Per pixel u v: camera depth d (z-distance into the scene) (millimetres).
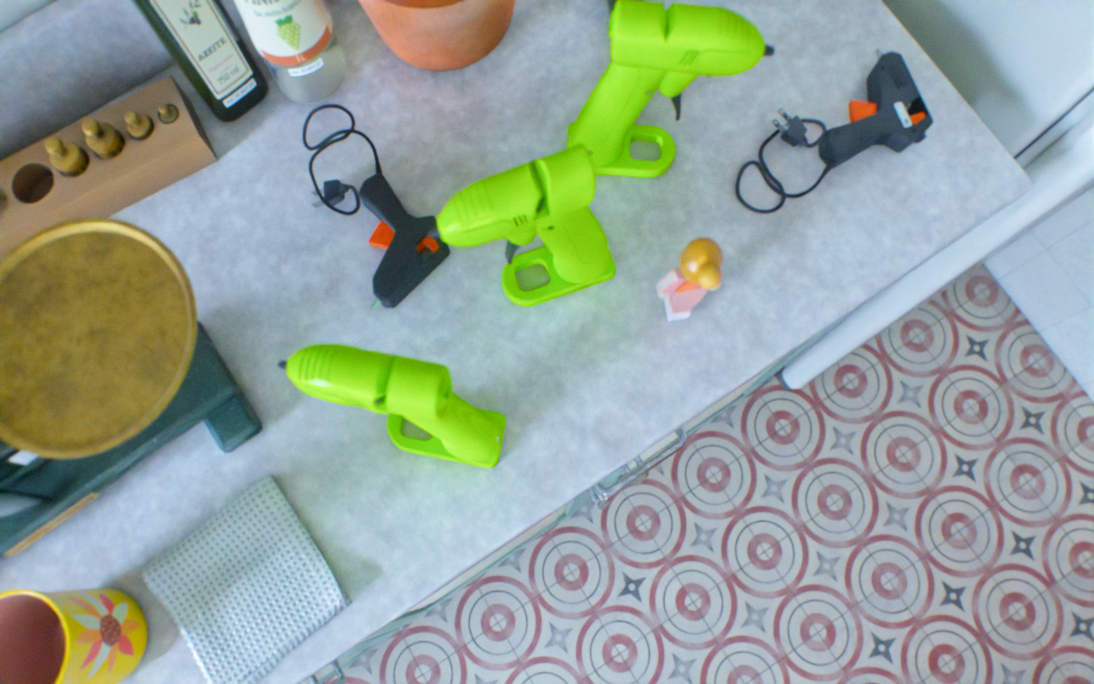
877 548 1408
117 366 435
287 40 567
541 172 453
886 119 600
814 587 1397
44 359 438
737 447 1458
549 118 635
